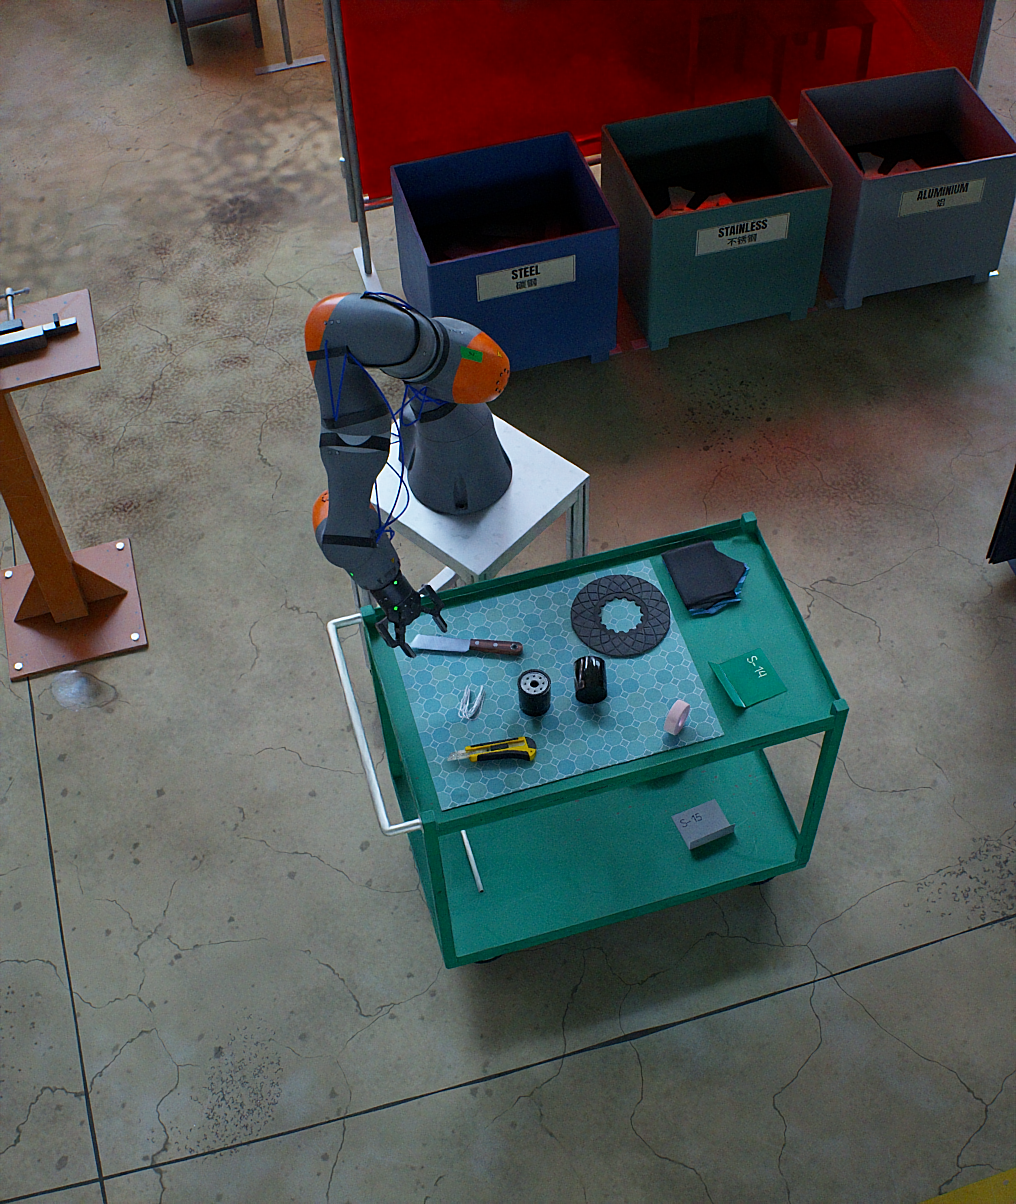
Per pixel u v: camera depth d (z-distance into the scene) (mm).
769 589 3410
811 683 3263
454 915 3649
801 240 4731
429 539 3486
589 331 4784
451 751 3179
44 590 4228
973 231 4909
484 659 3312
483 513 3528
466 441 3405
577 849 3747
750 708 3229
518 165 4810
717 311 4874
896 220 4775
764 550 3467
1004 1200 3356
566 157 4839
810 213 4652
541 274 4543
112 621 4349
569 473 3594
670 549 3480
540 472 3597
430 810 3057
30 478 3891
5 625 4348
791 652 3310
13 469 3848
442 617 3378
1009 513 4175
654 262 4635
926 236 4868
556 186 4920
